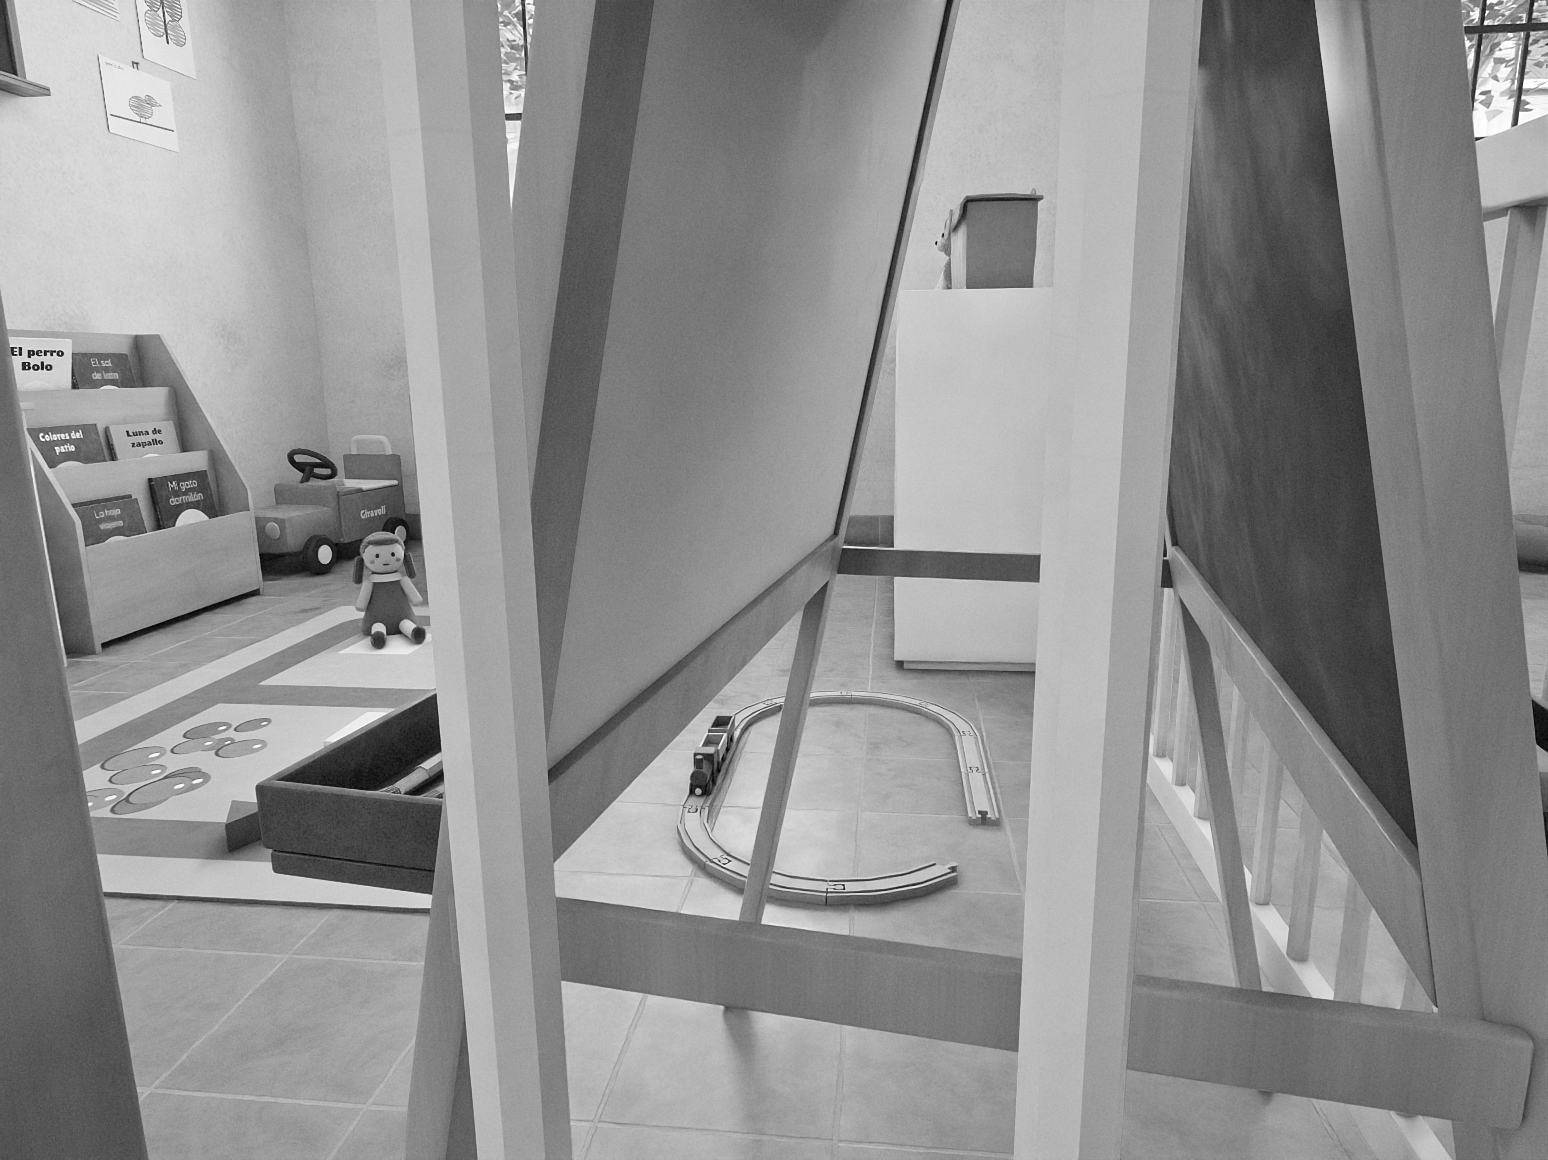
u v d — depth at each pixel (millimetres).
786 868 1218
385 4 136
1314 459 319
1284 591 400
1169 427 141
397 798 350
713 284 385
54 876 194
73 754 199
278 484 3134
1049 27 3057
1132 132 128
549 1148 176
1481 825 227
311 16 3297
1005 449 1894
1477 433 211
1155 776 1244
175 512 2514
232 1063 885
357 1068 877
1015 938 1064
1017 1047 262
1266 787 892
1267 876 907
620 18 252
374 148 3365
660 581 413
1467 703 223
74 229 2474
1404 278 209
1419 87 201
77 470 2237
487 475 149
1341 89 222
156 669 2070
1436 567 219
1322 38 229
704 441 424
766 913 1118
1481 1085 233
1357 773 335
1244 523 463
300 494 3115
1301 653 389
